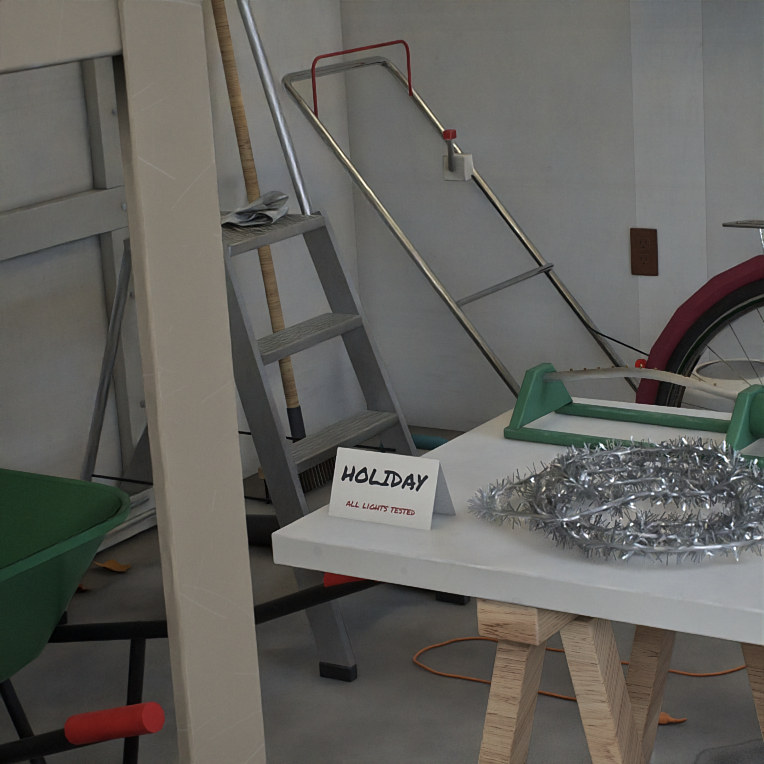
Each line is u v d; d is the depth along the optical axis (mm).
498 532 2051
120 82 548
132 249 561
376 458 2116
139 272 562
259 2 4708
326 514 2145
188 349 536
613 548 1933
